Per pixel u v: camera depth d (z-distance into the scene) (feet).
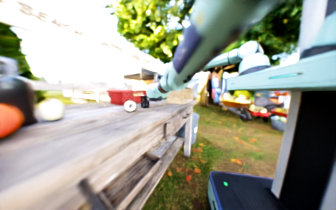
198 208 2.068
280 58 15.205
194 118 4.599
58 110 0.965
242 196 1.668
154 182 1.979
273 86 0.943
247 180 1.997
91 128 0.812
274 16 8.183
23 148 0.489
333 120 1.001
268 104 11.082
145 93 2.694
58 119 1.020
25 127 0.768
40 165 0.384
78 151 0.494
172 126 1.870
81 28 1.817
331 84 0.537
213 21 0.297
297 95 1.381
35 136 0.626
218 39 0.350
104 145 0.571
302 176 1.253
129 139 0.754
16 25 1.164
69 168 0.417
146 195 1.704
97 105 2.067
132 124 0.954
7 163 0.381
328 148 1.027
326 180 1.022
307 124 1.241
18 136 0.614
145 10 10.701
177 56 0.593
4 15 1.079
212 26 0.313
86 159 0.481
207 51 0.424
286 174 1.466
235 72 24.328
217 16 0.280
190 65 0.568
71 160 0.427
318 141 1.118
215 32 0.329
